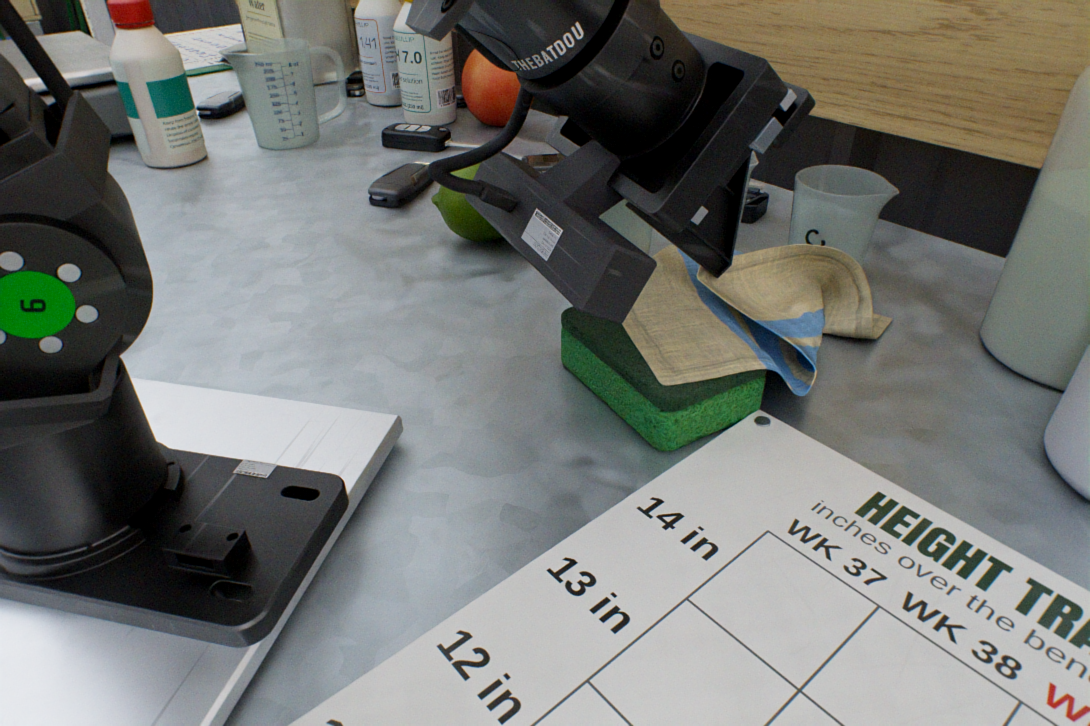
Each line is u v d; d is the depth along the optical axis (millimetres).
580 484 323
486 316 445
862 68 528
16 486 236
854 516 299
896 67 510
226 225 565
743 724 228
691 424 335
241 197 613
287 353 415
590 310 289
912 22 491
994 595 266
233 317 449
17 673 235
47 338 211
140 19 616
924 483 320
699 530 295
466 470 332
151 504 283
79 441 241
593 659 248
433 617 267
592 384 374
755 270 415
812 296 424
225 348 420
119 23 614
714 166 293
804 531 293
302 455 320
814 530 294
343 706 235
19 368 211
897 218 643
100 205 210
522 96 313
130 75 626
